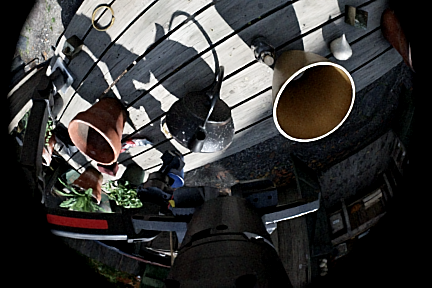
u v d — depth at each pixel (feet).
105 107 1.377
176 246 5.266
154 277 9.932
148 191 1.041
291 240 4.797
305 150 5.561
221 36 1.207
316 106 1.119
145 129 1.746
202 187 0.510
